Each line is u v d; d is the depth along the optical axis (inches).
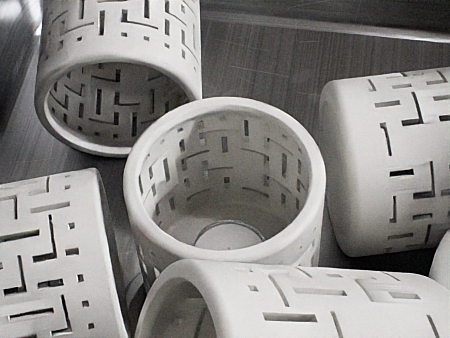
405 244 17.75
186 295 12.72
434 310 11.75
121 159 21.12
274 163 18.19
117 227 20.09
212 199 19.74
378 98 17.30
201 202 19.71
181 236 19.45
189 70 19.11
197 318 13.10
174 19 19.42
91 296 15.83
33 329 15.89
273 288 11.08
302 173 17.45
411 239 17.59
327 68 22.39
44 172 21.01
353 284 11.74
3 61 21.95
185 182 19.14
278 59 22.62
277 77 22.30
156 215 18.67
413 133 16.88
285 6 22.99
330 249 19.55
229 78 22.35
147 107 21.67
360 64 22.42
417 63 22.36
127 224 20.12
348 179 16.93
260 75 22.36
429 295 12.02
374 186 16.82
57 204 16.27
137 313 18.86
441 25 22.63
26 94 22.34
